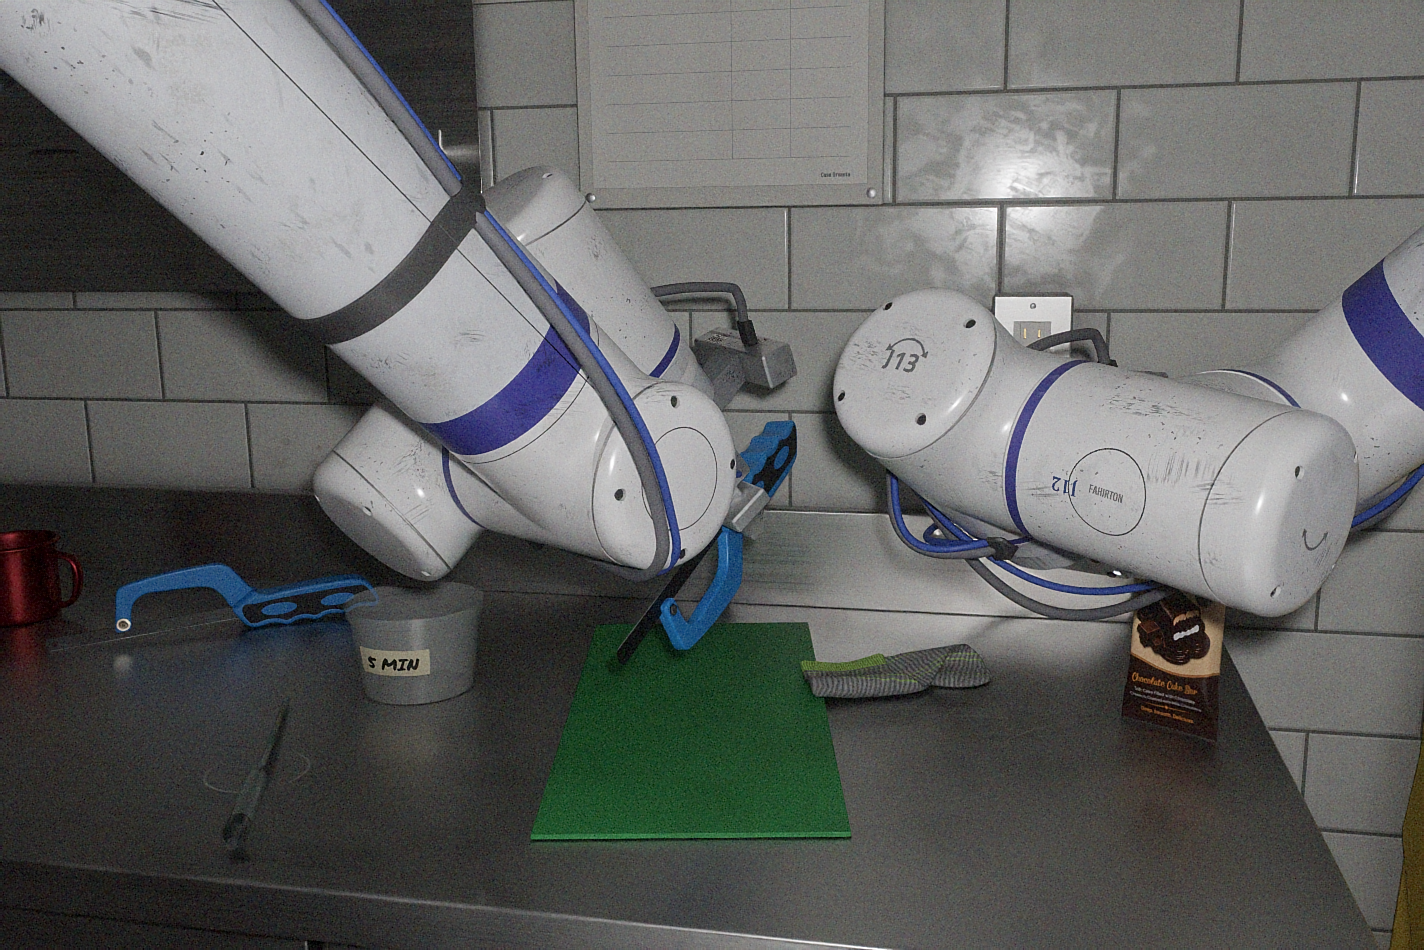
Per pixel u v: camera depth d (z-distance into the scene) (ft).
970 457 2.252
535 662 3.818
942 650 3.644
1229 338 3.935
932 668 3.593
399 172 1.788
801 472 4.298
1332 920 2.377
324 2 1.638
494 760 3.132
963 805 2.859
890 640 3.969
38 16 1.493
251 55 1.616
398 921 2.515
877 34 3.968
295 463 4.688
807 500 4.312
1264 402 2.027
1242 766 3.038
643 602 4.396
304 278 1.789
